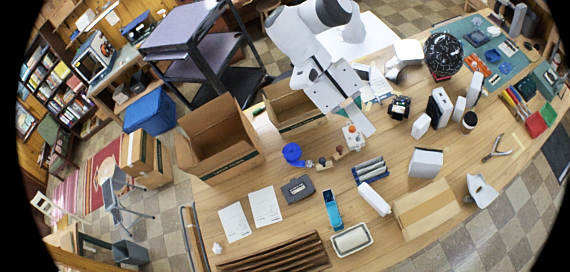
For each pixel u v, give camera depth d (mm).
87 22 1996
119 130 2951
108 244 1681
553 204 1078
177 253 1815
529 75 818
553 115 717
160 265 1774
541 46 1696
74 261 1026
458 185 776
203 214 989
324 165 947
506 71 932
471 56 1038
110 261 1663
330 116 1091
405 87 1067
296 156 1001
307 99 1152
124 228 1890
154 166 2061
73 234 1295
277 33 557
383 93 1081
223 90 1918
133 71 3052
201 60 1640
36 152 2952
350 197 882
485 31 1113
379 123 1010
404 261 1393
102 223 2177
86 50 2008
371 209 836
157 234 1958
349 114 687
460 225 1388
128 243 1661
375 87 1109
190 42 1514
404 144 931
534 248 993
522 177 1351
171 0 2568
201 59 1638
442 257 1313
